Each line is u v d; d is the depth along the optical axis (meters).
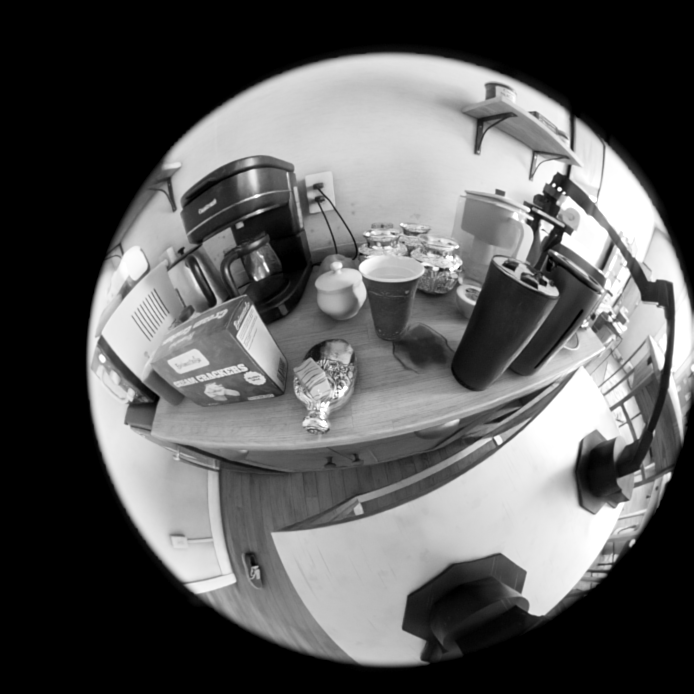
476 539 0.152
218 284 0.278
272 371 0.183
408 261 0.214
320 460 0.482
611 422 0.221
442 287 0.312
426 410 0.201
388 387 0.220
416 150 0.265
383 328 0.243
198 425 0.159
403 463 0.888
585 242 0.379
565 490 0.166
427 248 0.274
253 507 0.621
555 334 0.149
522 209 0.194
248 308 0.142
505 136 0.171
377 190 0.362
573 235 0.468
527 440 0.243
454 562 0.132
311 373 0.152
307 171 0.265
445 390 0.218
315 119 0.131
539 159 0.204
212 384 0.148
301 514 0.663
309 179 0.270
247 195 0.122
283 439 0.172
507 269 0.114
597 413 0.249
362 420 0.193
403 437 0.340
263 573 0.327
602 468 0.129
